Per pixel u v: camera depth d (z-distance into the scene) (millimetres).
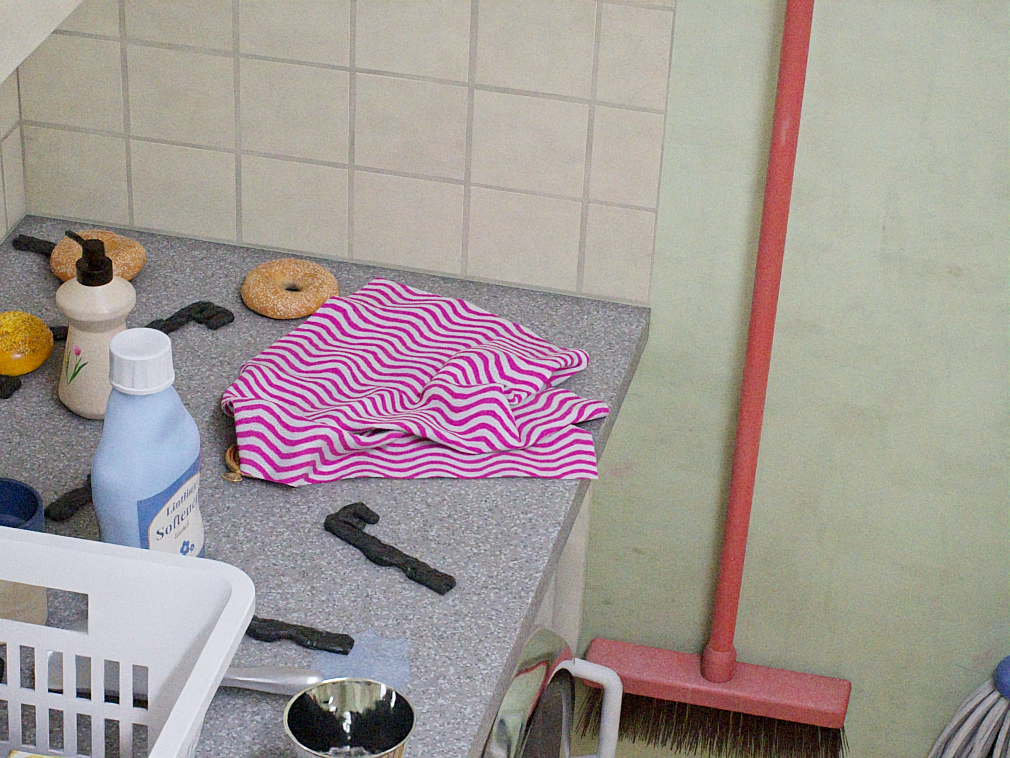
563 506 2108
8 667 1752
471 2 2246
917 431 2398
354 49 2303
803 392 2403
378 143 2355
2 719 1850
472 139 2328
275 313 2334
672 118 2266
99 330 2142
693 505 2512
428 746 1845
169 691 1733
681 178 2300
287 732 1708
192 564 1691
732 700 2561
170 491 1889
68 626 1911
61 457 2142
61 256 2366
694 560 2552
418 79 2305
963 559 2472
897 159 2235
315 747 1769
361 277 2415
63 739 1834
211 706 1873
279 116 2363
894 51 2175
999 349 2323
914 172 2239
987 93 2176
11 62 1554
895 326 2336
